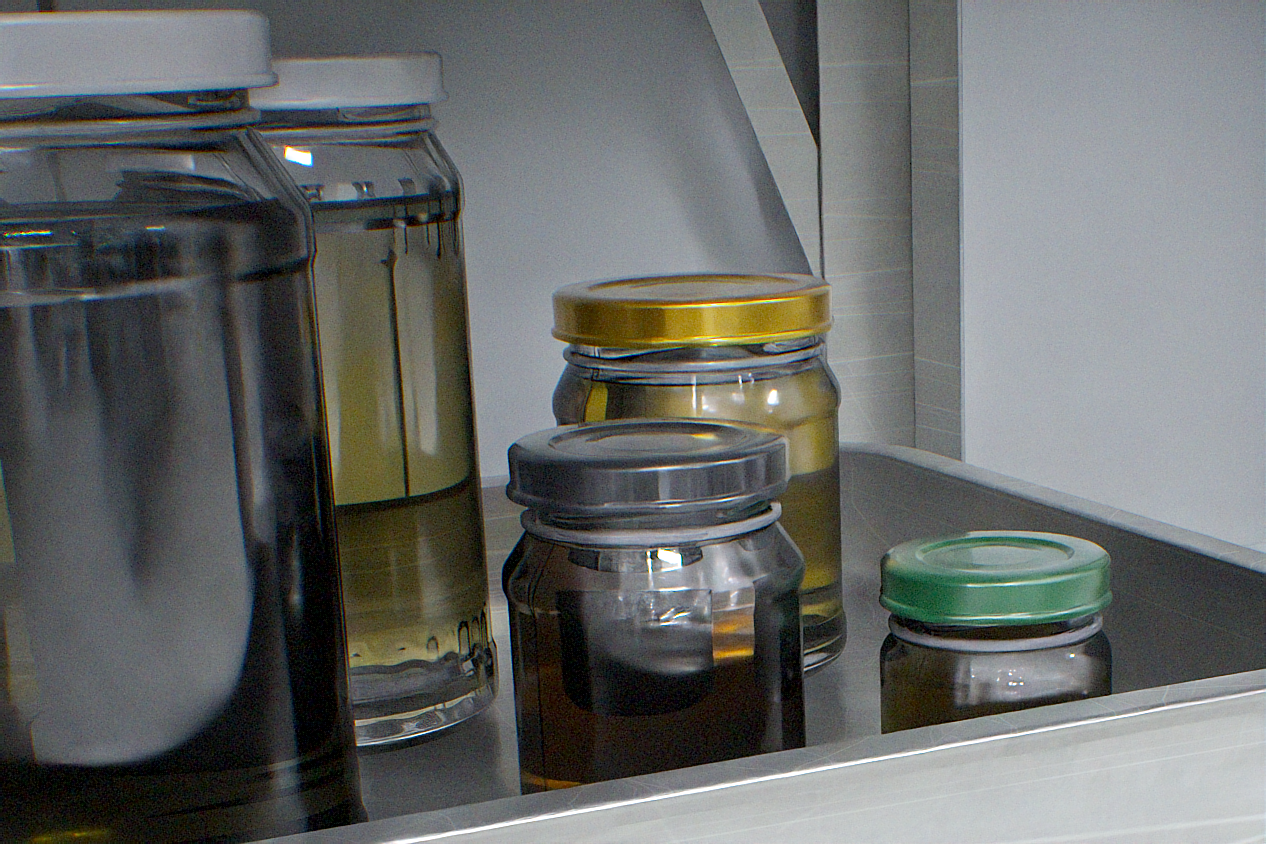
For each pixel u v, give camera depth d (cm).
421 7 71.1
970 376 83.0
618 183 75.3
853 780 35.8
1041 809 38.5
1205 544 49.5
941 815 37.6
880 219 77.4
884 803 37.0
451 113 72.3
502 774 47.7
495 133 73.1
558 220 74.7
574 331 51.3
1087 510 53.3
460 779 47.4
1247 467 89.4
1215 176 85.4
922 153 76.5
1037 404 84.5
